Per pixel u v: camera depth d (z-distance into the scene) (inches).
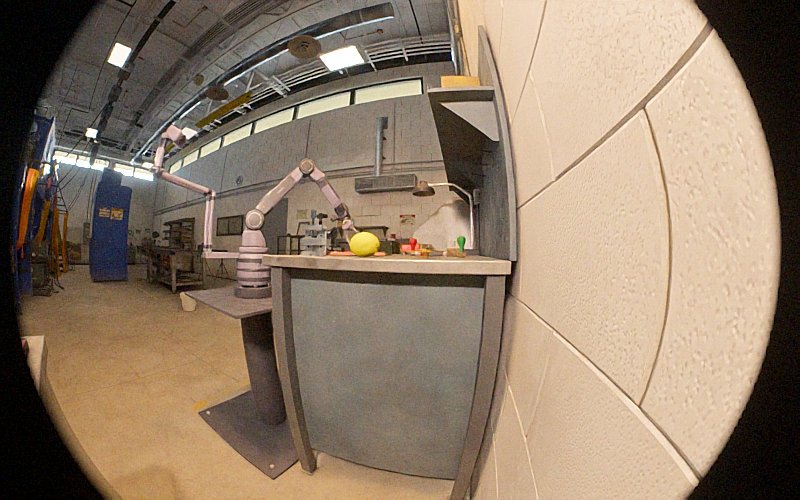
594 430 4.43
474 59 36.39
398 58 188.52
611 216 5.76
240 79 202.98
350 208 194.07
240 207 231.34
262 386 35.28
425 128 179.25
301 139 211.11
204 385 42.02
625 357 4.24
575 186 8.38
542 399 9.92
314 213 29.34
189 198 269.37
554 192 10.95
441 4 127.50
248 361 35.38
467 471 19.10
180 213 277.17
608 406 4.25
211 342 69.04
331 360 25.66
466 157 38.60
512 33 11.82
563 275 9.94
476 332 21.64
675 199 2.67
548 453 6.91
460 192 60.56
